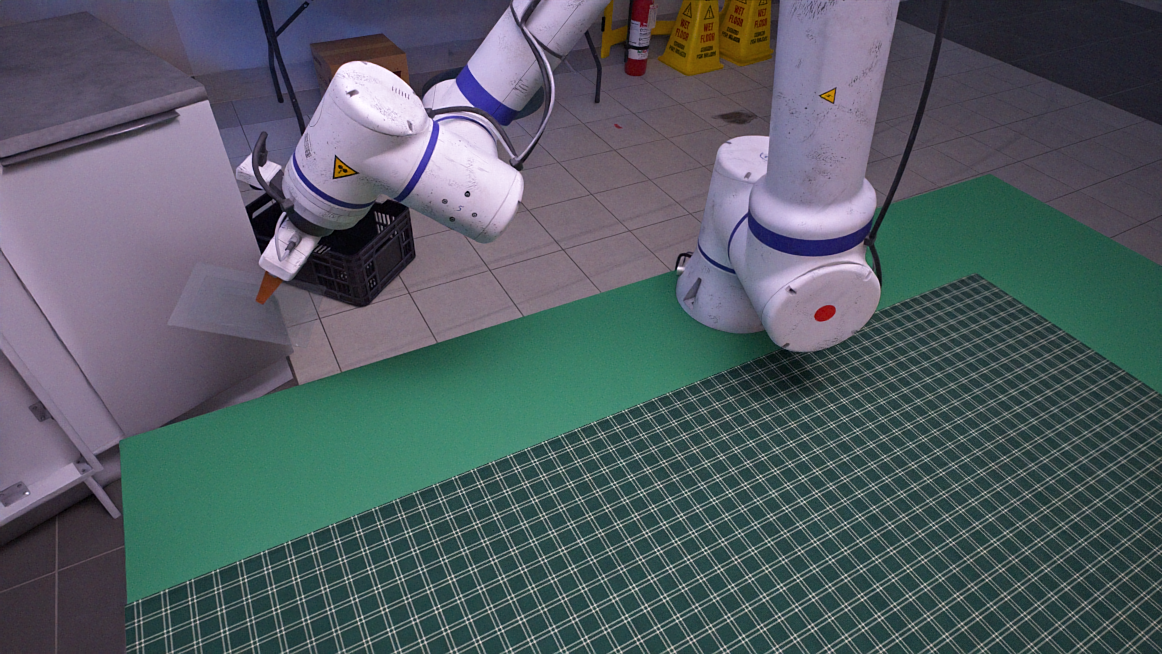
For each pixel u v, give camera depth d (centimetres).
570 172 293.8
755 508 88.1
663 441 95.5
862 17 63.4
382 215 235.3
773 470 92.8
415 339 210.3
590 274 240.2
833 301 86.5
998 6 526.1
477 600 76.8
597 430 96.3
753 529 85.8
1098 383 109.6
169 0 290.5
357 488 87.1
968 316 120.7
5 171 111.8
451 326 215.7
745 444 96.0
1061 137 350.1
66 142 116.0
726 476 91.6
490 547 81.8
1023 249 138.3
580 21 75.0
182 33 300.5
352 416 95.9
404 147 68.5
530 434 95.3
